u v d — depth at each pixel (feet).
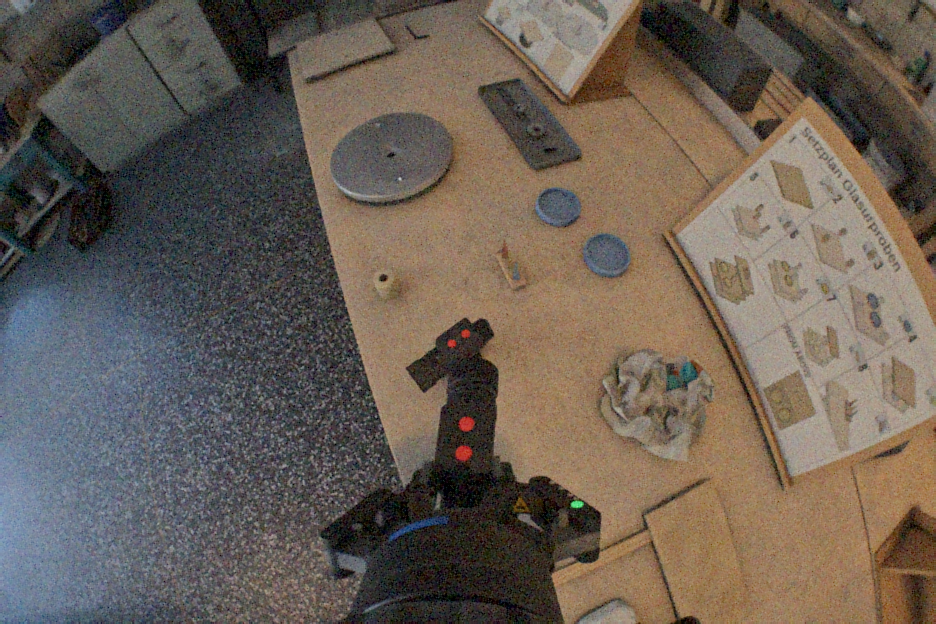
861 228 1.008
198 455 4.600
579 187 2.084
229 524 4.323
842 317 1.182
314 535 4.220
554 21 2.096
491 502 0.622
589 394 1.770
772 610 1.363
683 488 1.607
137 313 5.360
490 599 0.322
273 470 4.466
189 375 4.928
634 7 1.570
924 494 1.310
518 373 1.827
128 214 6.127
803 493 1.505
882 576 1.229
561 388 1.789
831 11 2.737
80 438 4.870
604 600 1.512
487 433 0.862
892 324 0.962
